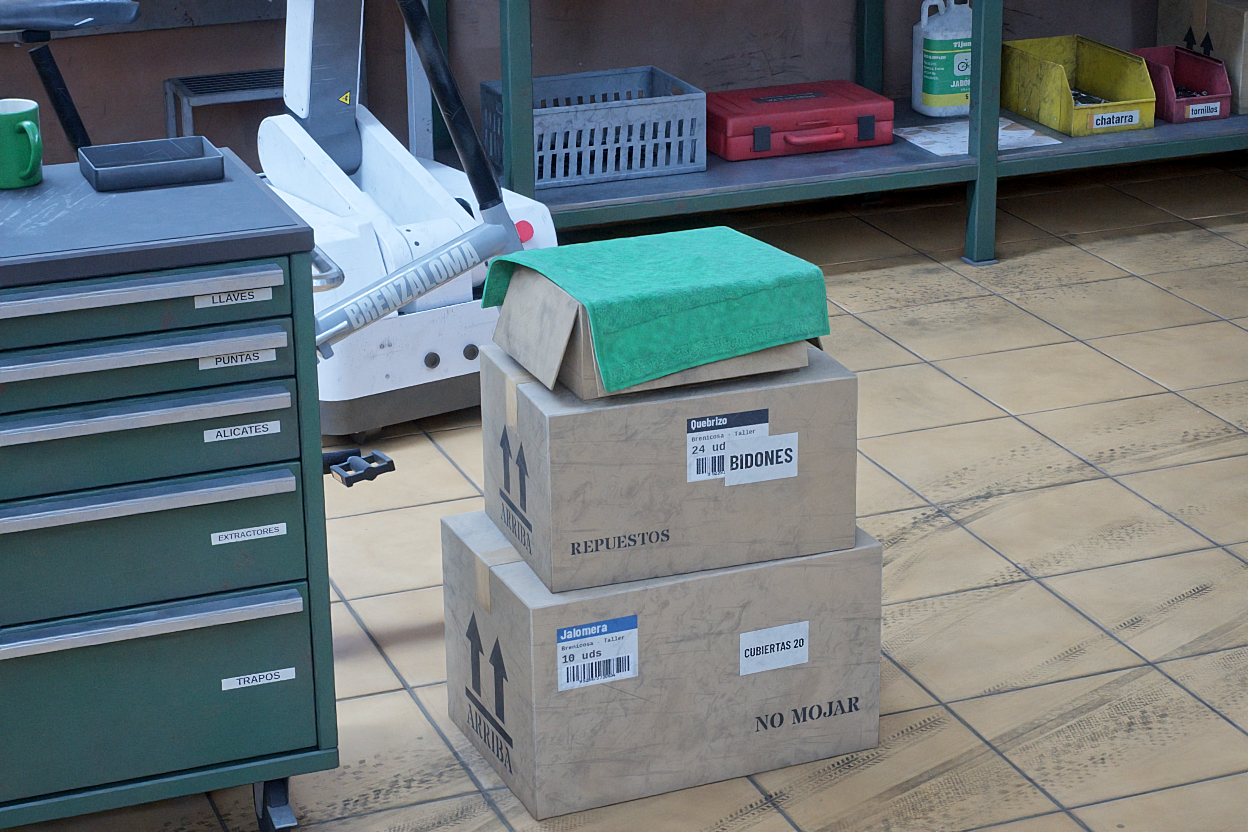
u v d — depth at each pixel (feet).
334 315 12.687
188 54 18.430
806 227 19.905
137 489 10.041
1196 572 13.600
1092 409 15.975
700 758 11.413
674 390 10.987
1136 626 12.965
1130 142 19.051
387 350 15.271
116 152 10.837
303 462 10.261
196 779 10.511
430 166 16.743
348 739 11.930
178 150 10.930
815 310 11.088
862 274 18.721
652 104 18.065
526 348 11.100
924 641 12.845
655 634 11.127
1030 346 17.148
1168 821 11.102
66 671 10.166
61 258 9.643
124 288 9.678
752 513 11.176
